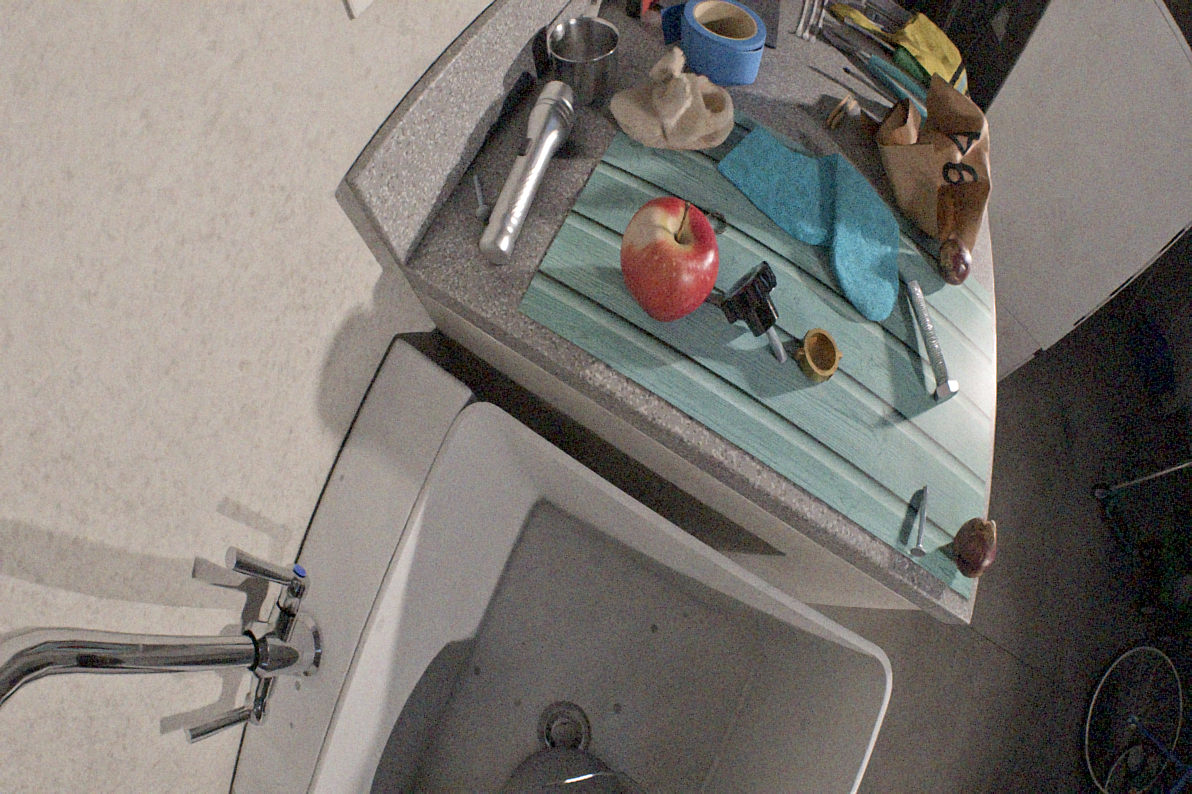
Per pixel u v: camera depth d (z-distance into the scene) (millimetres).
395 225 318
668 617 601
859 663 331
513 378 446
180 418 180
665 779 530
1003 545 1066
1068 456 1126
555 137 352
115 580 131
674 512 528
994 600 1015
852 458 291
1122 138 319
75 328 88
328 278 288
